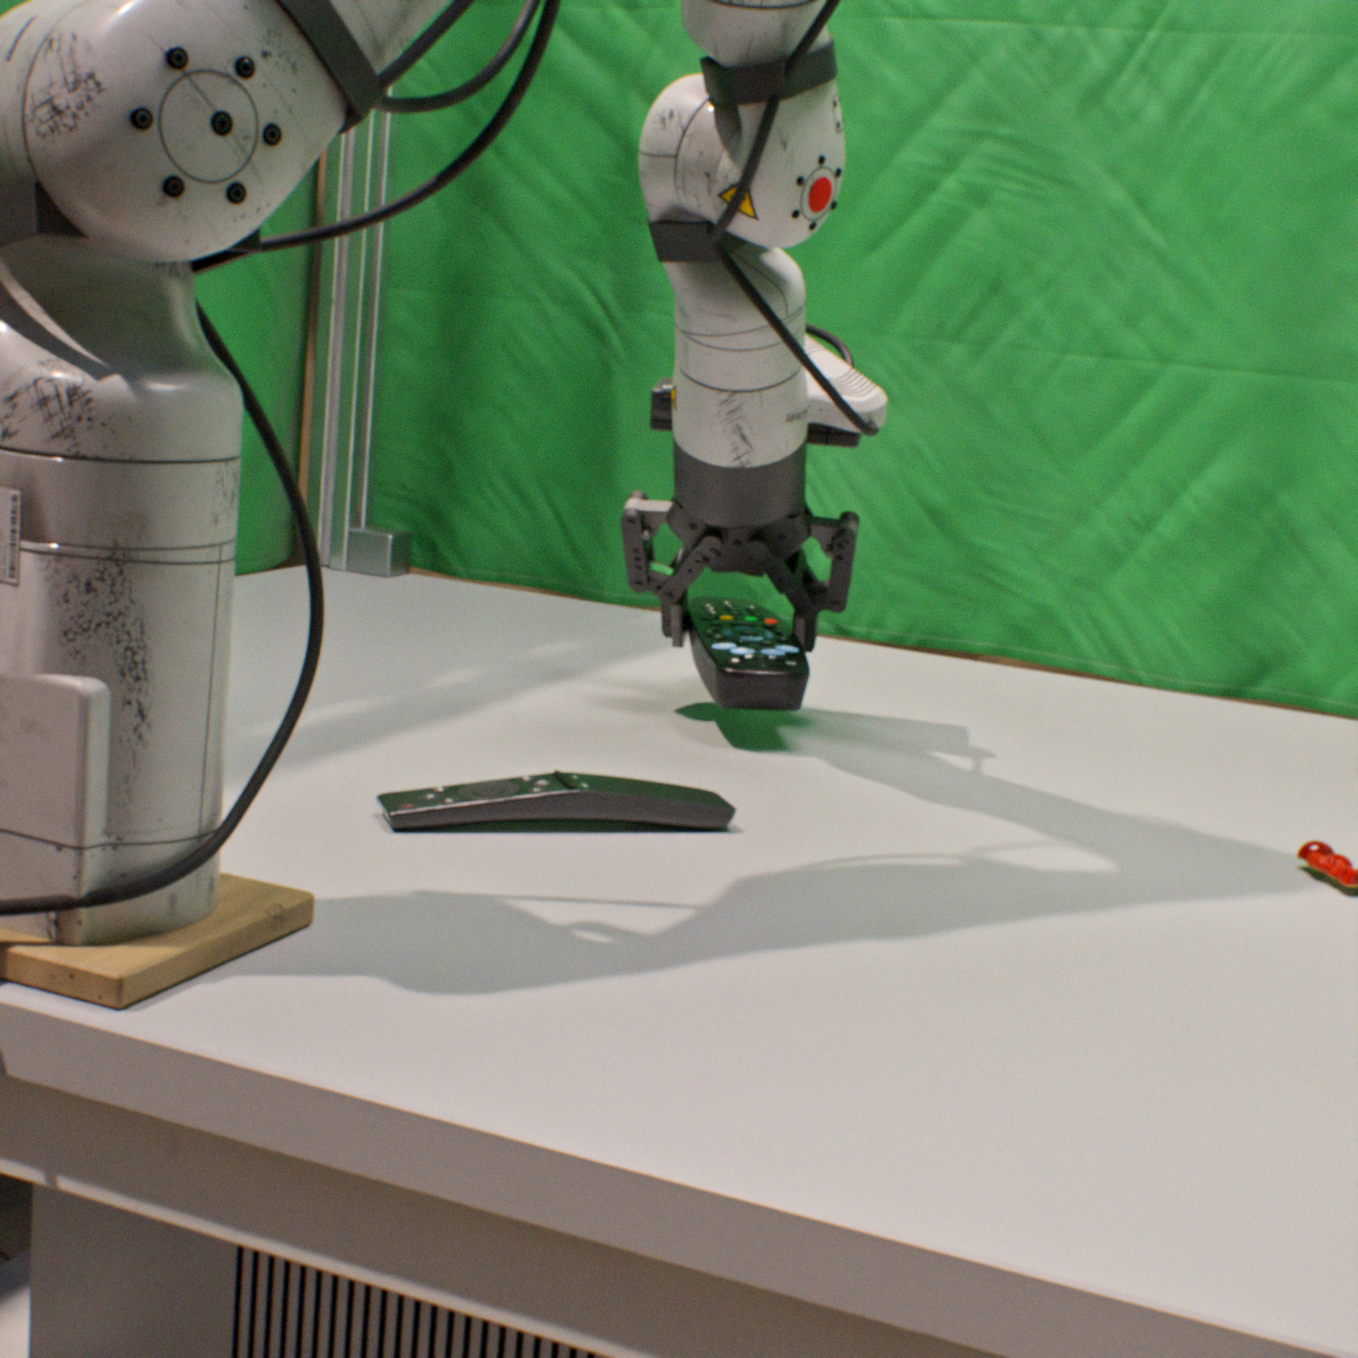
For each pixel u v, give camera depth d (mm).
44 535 703
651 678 1360
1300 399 1434
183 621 725
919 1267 585
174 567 718
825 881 930
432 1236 661
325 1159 661
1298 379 1432
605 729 1198
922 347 1533
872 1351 606
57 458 698
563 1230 630
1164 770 1221
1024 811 1092
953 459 1543
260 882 812
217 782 760
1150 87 1456
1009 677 1480
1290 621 1464
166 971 722
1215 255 1442
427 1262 663
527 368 1666
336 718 1165
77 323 724
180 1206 700
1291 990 835
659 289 1596
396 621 1486
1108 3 1455
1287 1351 547
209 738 748
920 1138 656
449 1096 656
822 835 1008
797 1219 598
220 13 675
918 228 1521
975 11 1480
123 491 702
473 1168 639
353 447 1673
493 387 1676
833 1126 659
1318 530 1447
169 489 710
